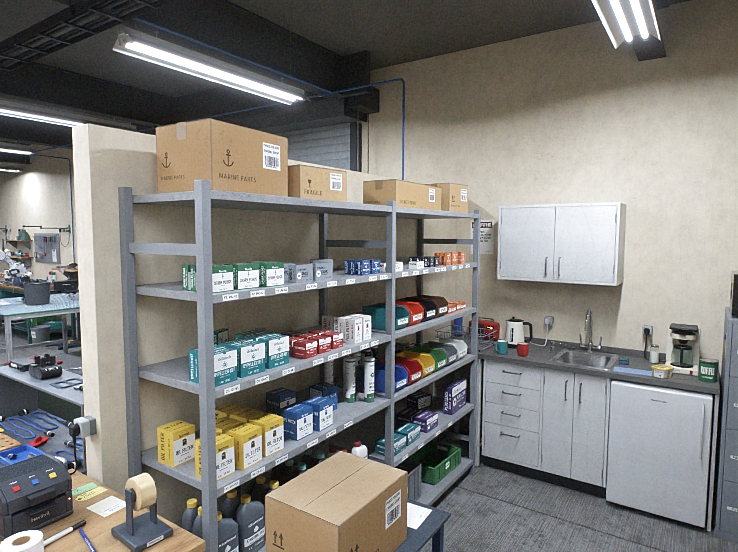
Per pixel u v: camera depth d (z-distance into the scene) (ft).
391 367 8.699
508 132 13.564
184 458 6.285
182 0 10.499
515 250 12.597
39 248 29.808
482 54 13.832
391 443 8.825
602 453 10.974
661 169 11.606
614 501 10.715
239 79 11.754
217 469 5.821
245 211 7.914
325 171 7.304
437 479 11.058
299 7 11.512
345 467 5.840
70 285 25.786
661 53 11.187
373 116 15.976
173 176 5.945
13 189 31.447
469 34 13.031
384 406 8.578
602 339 12.561
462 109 14.265
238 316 7.900
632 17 8.614
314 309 9.437
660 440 10.147
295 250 8.921
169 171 5.979
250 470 6.098
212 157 5.601
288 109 16.347
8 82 14.934
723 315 11.117
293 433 6.997
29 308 19.301
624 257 12.161
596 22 12.175
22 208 30.892
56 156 28.004
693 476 9.862
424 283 13.094
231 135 5.826
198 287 5.409
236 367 5.940
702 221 11.224
